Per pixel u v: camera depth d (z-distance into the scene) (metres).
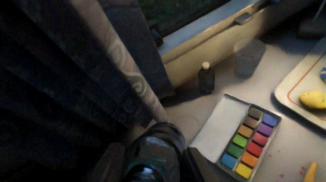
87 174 0.079
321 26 0.488
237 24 0.417
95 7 0.164
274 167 0.354
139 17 0.245
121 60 0.209
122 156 0.093
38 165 0.431
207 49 0.433
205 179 0.067
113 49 0.194
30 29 0.179
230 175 0.361
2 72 0.218
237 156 0.365
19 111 0.237
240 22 0.408
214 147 0.395
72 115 0.342
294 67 0.466
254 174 0.340
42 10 0.160
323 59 0.458
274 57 0.496
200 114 0.446
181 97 0.485
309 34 0.494
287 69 0.467
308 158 0.351
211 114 0.438
